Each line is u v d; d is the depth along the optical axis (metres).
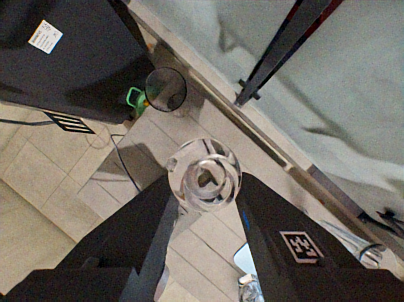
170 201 0.081
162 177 0.102
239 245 0.343
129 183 0.339
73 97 0.476
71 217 0.961
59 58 0.373
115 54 0.486
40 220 0.929
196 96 0.316
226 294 0.355
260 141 0.870
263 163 0.323
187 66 0.811
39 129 0.916
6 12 0.263
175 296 0.983
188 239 0.346
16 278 0.691
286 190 0.327
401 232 0.536
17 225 0.836
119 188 0.341
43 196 0.955
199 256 0.349
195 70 0.767
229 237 0.342
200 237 0.345
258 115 0.760
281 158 0.874
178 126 0.323
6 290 0.647
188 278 0.355
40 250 0.822
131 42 0.502
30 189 0.954
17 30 0.287
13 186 0.957
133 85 0.661
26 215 0.899
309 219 0.063
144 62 0.615
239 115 0.838
